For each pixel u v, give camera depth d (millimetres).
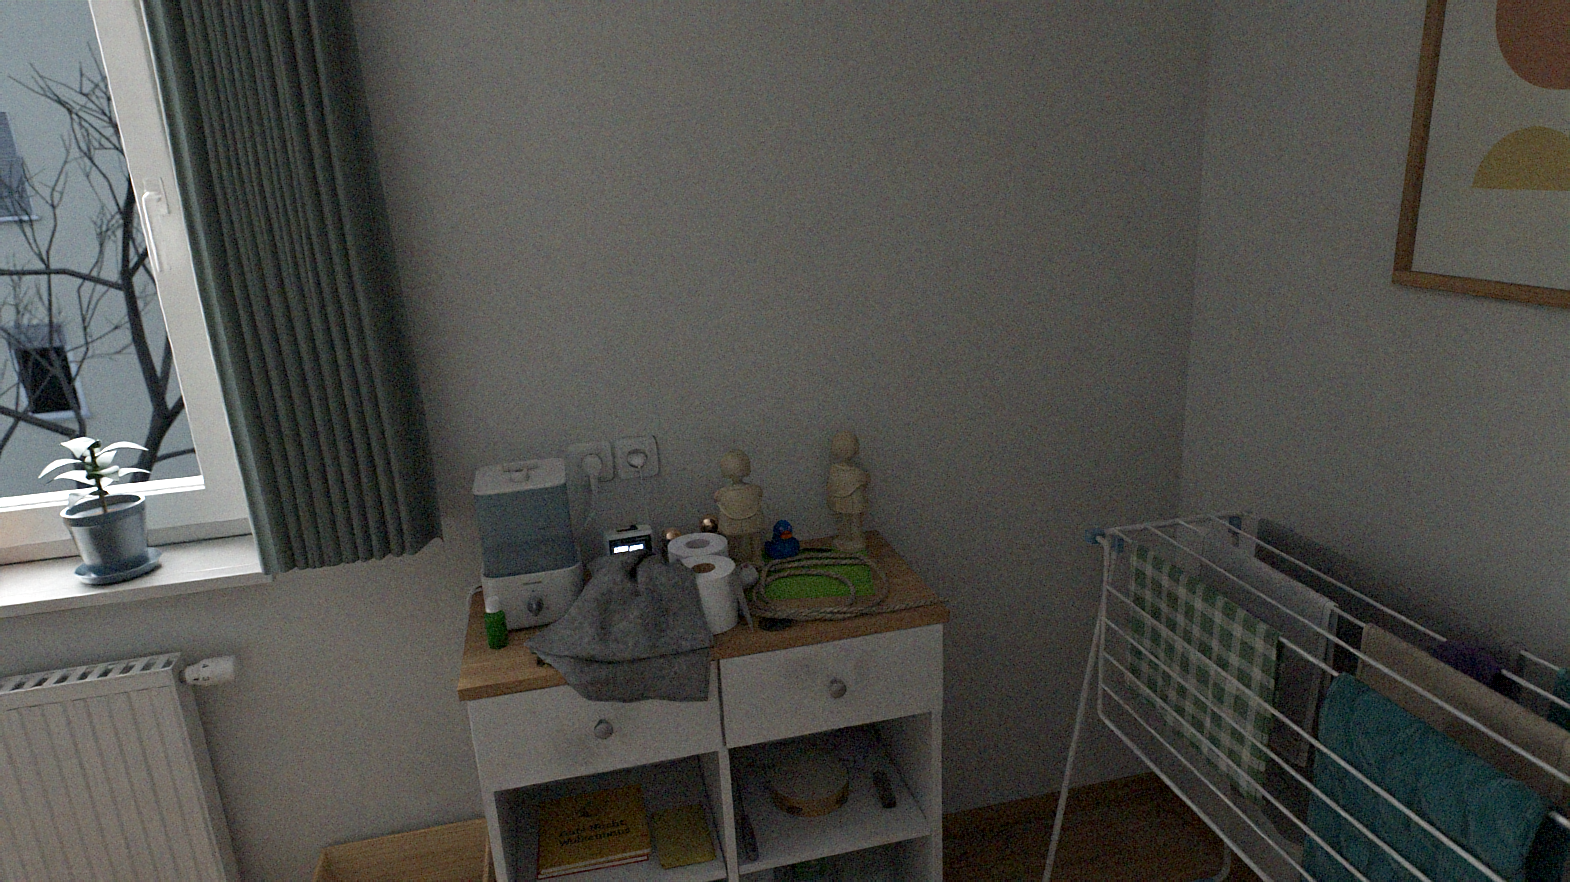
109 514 1696
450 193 1697
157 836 1788
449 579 1881
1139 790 2422
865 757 2041
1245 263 1926
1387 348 1617
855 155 1844
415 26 1616
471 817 2028
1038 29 1861
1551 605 1392
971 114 1875
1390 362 1615
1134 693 1727
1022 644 2236
